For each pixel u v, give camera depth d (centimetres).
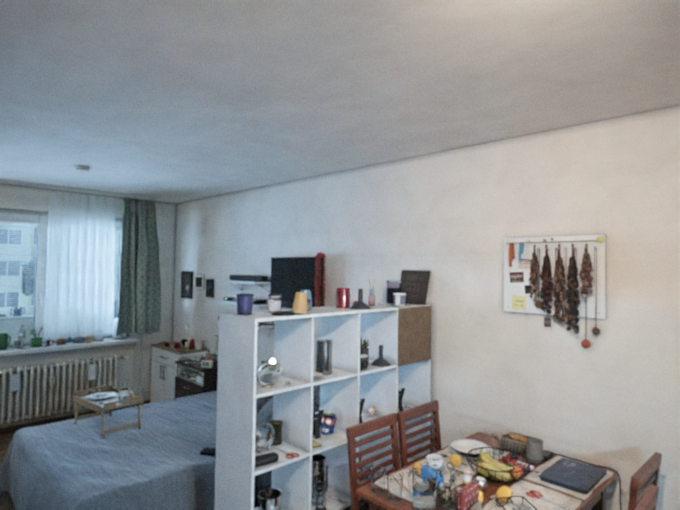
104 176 443.7
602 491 239.7
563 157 273.3
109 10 154.2
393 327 306.3
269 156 354.2
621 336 248.7
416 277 340.8
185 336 593.7
